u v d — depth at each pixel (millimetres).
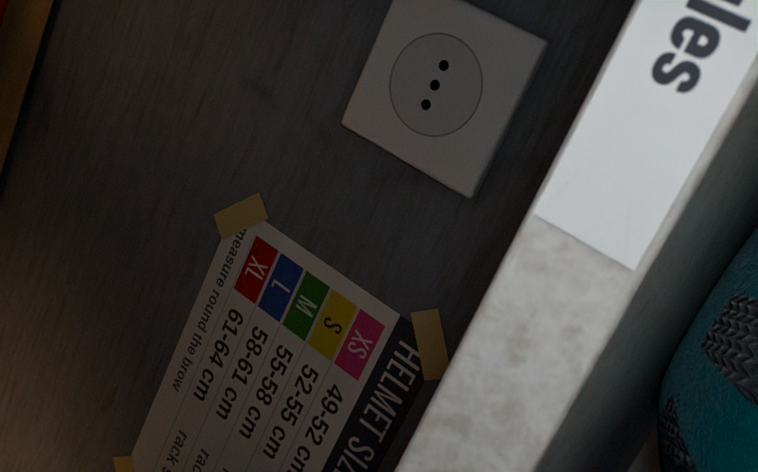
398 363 483
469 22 437
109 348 586
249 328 529
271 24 503
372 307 488
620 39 129
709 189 139
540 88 432
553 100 429
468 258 458
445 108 447
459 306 463
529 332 139
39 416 625
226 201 529
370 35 474
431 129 452
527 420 141
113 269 578
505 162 444
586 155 132
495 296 142
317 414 511
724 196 159
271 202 514
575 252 135
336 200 493
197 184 539
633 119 128
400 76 458
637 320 150
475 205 453
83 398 602
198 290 546
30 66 568
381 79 463
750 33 120
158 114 549
